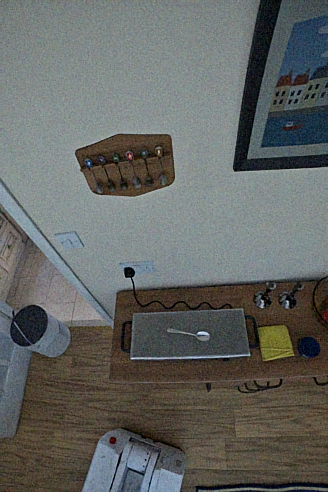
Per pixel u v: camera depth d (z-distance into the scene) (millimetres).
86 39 342
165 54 357
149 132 484
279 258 899
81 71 379
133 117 454
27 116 447
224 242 827
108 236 816
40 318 1630
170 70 376
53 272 2340
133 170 552
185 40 340
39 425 1626
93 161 543
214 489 1267
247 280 1066
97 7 313
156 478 1049
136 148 512
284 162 513
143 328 988
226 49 348
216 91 403
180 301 1070
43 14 320
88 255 921
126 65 371
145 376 938
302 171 545
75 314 2054
